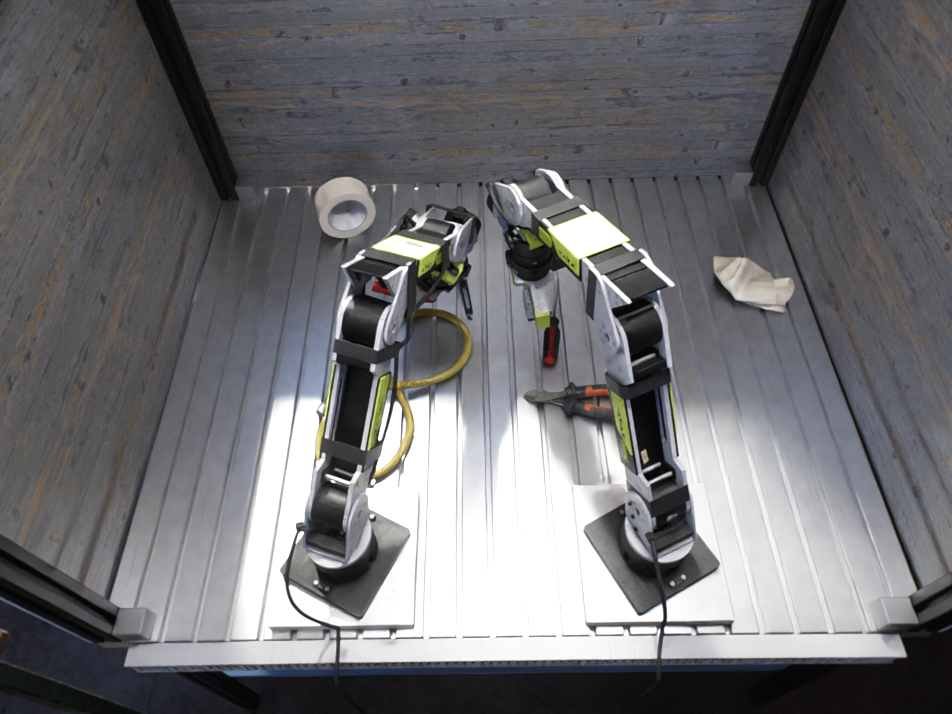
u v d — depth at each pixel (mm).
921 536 996
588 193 1496
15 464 834
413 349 1271
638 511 928
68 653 1660
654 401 881
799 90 1305
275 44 1261
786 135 1383
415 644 981
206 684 1331
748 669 1388
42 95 903
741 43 1266
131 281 1119
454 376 1234
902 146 1019
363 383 912
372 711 1568
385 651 977
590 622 972
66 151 952
